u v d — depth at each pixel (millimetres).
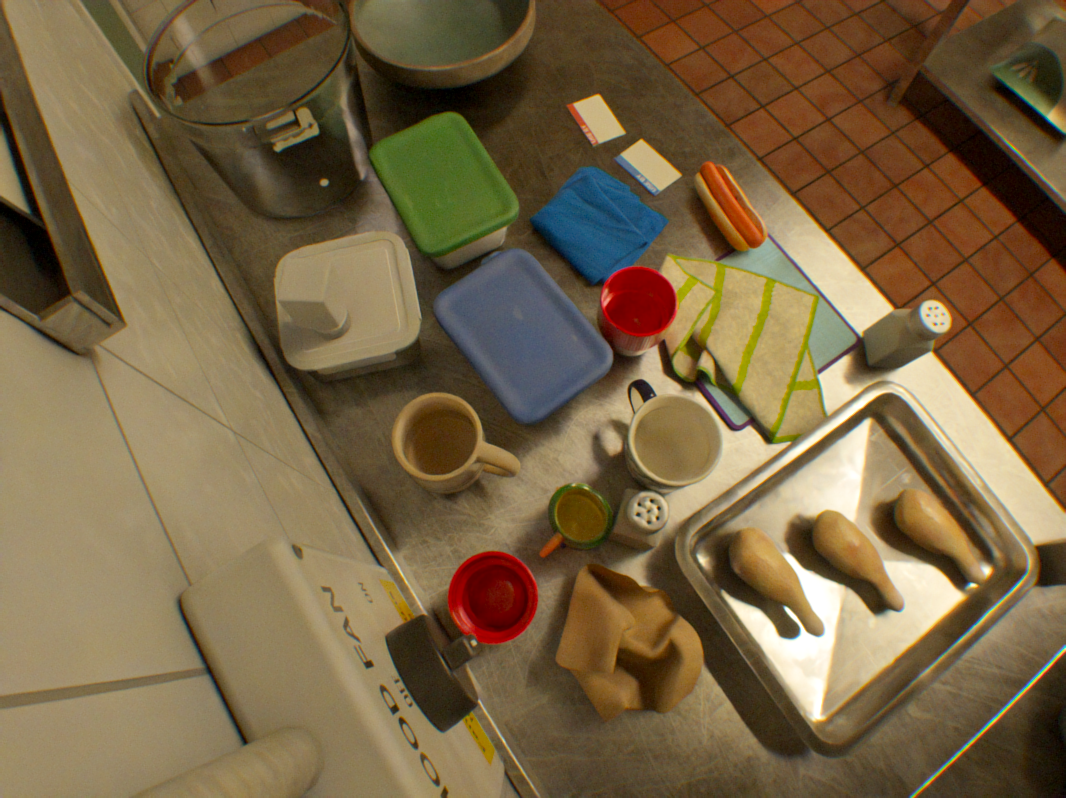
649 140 823
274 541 204
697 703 609
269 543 204
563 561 655
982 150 1906
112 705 141
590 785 587
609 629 577
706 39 2056
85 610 153
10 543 139
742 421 695
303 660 191
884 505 665
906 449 683
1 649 118
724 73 2006
